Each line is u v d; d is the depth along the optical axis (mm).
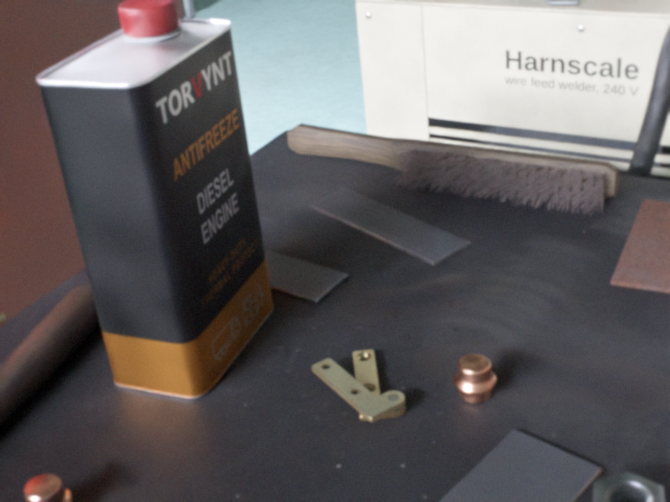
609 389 518
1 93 1811
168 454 507
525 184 735
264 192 784
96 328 625
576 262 638
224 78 533
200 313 532
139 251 506
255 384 554
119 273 519
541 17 934
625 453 473
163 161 483
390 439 500
